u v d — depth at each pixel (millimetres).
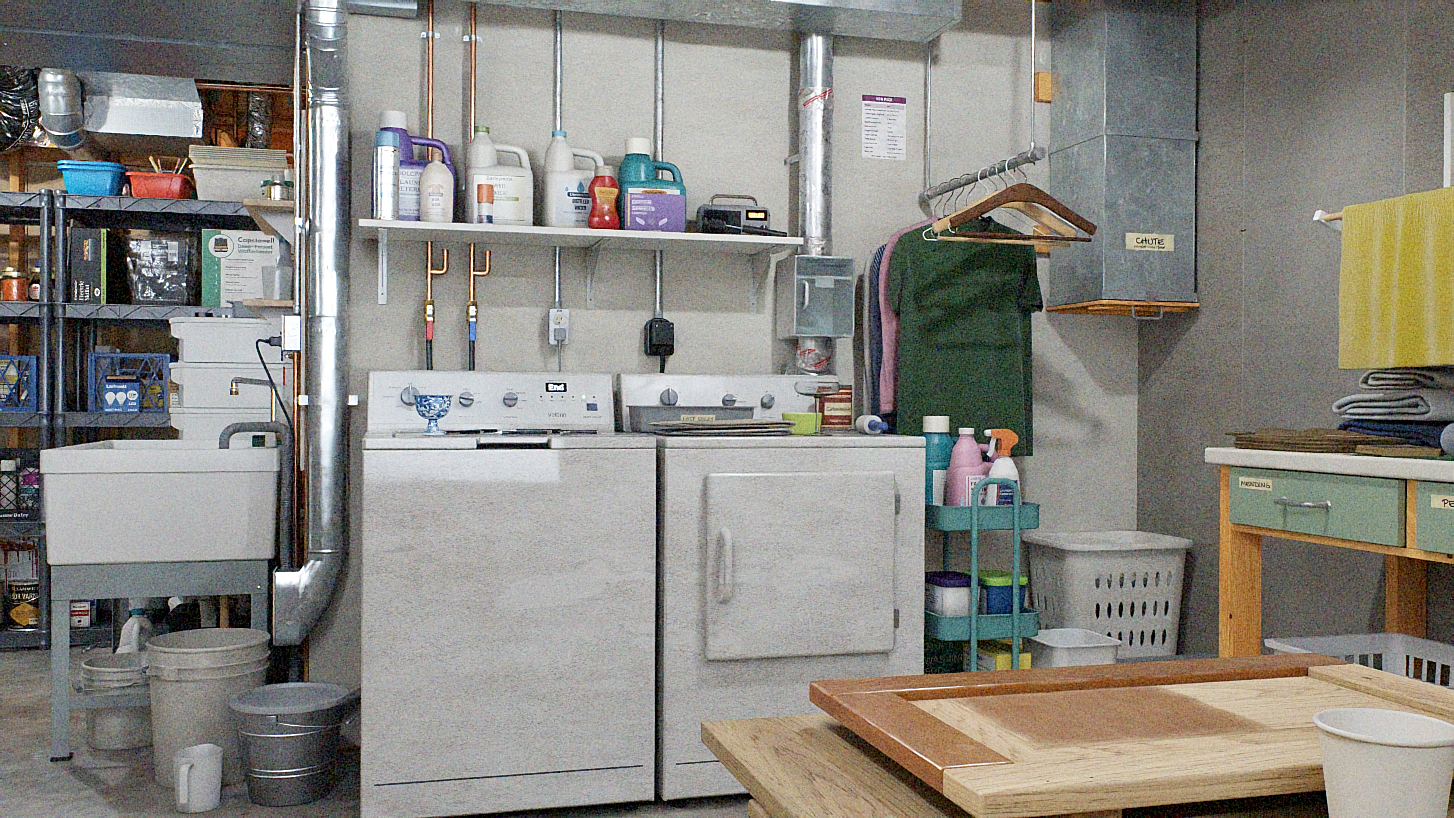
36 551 5259
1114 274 3829
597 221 3483
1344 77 3350
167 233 5843
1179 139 3882
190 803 3030
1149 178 3859
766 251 3750
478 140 3518
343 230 3468
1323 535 2604
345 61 3394
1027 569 4157
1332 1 3394
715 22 3704
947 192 3851
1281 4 3587
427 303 3595
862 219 3993
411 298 3625
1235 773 838
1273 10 3619
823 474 3116
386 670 2879
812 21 3681
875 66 4002
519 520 2957
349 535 3583
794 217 3933
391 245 3609
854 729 998
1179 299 3884
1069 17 4013
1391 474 2414
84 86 5199
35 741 3663
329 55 3342
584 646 3000
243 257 5205
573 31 3744
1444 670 3027
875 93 4002
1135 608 3839
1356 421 2949
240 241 5202
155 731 3251
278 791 3082
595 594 3007
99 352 5154
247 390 4464
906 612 3215
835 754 1009
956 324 3692
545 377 3558
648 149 3659
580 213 3562
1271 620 3616
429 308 3572
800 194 3827
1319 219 2833
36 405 5007
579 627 2997
